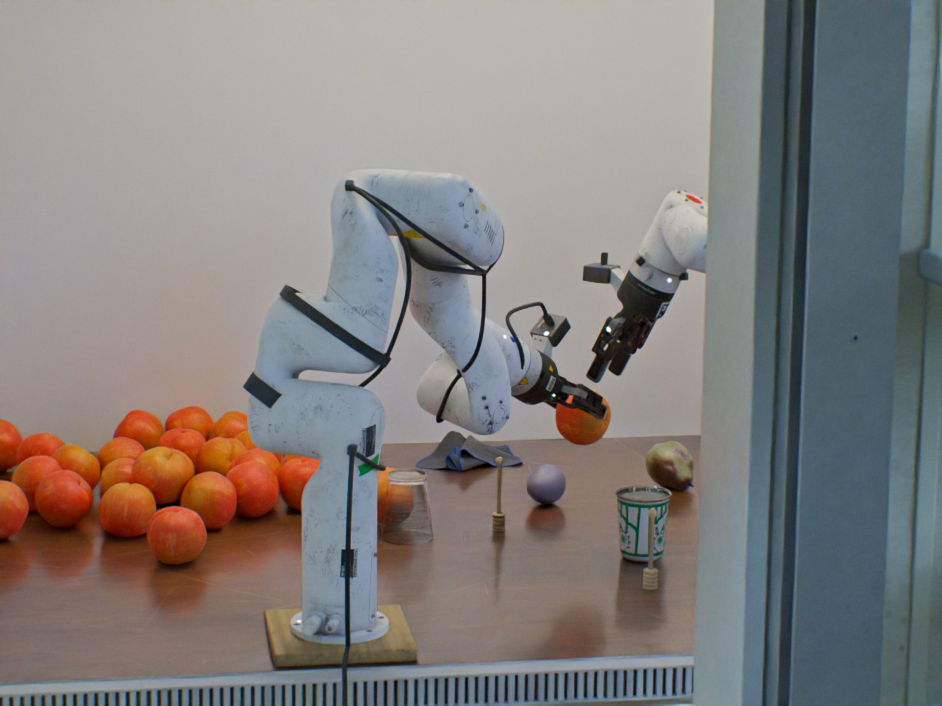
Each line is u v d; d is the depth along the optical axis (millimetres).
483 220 3067
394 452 3968
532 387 3351
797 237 1624
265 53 3867
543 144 3969
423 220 3006
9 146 3830
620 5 3945
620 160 3995
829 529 1634
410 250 3125
